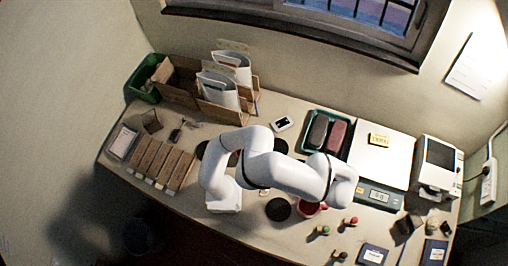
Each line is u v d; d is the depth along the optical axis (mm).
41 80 657
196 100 1117
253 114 1151
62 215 894
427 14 572
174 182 992
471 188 825
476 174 816
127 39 1094
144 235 1637
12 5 304
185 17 991
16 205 550
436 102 810
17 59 481
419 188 849
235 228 915
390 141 964
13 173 548
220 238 1647
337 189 611
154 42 1253
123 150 1096
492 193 594
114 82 1115
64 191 908
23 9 399
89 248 1120
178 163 1032
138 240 1551
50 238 783
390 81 852
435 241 777
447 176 782
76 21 736
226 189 837
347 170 601
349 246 845
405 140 960
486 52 488
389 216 882
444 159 889
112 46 1013
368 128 1001
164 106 1211
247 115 1134
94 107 1027
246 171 567
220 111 1070
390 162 921
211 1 919
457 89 695
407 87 832
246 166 574
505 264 556
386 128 994
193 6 954
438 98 787
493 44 445
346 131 1066
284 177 529
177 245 1627
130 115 1203
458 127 843
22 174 611
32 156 676
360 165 928
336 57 879
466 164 948
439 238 793
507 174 538
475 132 798
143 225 1559
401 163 914
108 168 1065
